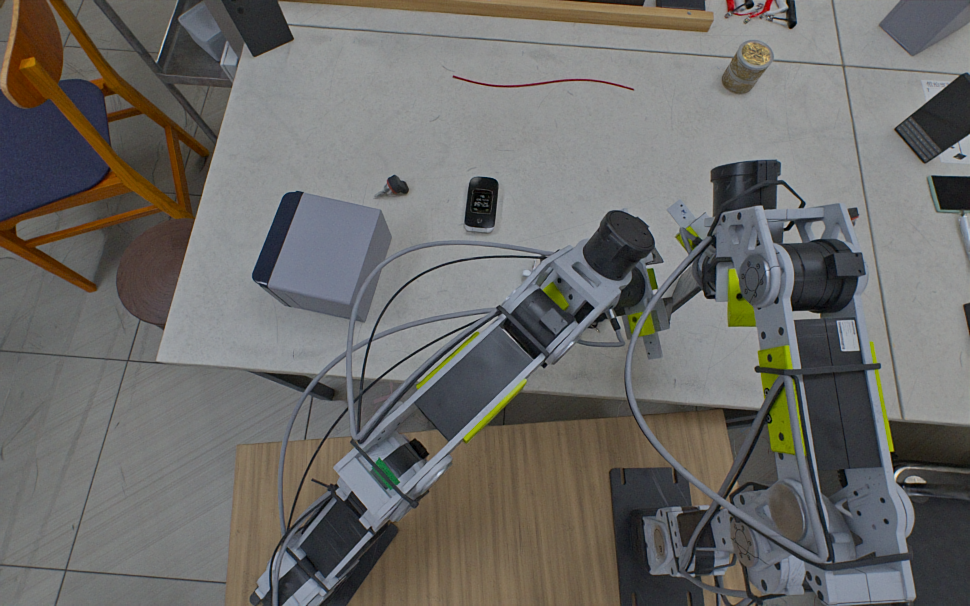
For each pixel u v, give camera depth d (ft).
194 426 4.856
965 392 2.559
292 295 2.379
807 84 3.121
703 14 3.146
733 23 3.256
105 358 5.044
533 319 1.605
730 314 1.484
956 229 2.837
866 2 3.330
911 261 2.772
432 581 2.475
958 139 2.744
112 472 4.718
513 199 2.844
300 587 1.911
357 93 3.041
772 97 3.086
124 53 6.167
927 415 2.520
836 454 1.183
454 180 2.873
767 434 4.931
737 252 1.401
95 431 4.826
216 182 2.842
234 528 2.530
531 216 2.814
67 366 5.007
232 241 2.736
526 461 2.652
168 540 4.554
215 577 4.472
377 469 1.427
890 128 3.033
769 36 3.229
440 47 3.156
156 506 4.637
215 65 4.284
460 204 2.828
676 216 1.987
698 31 3.231
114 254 5.373
